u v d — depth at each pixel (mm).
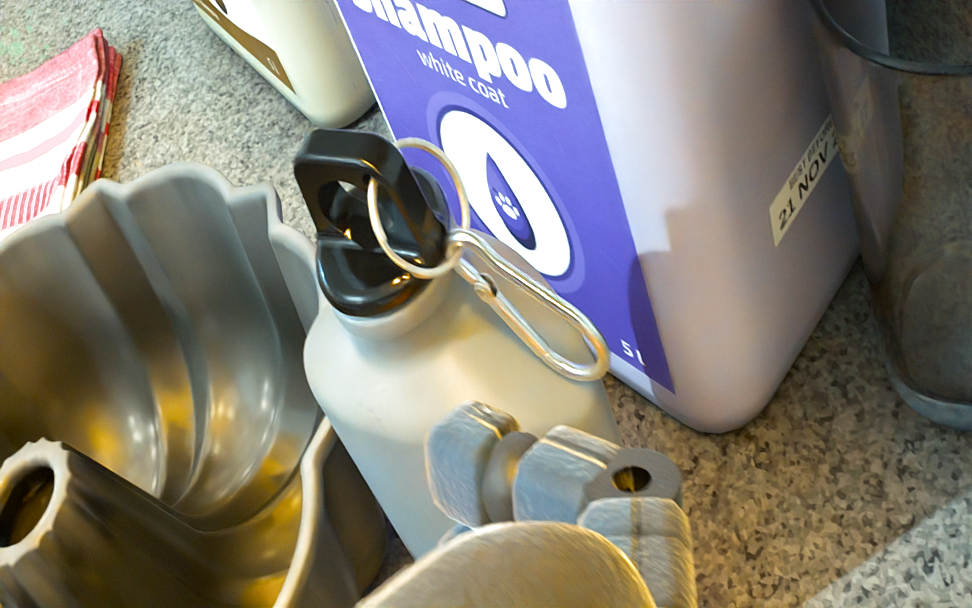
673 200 331
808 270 393
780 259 375
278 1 535
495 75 351
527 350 278
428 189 272
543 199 381
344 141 253
